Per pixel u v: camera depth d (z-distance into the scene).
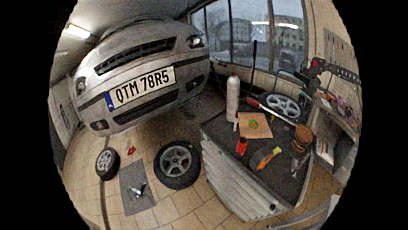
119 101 0.477
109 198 0.561
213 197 0.845
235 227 0.529
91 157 0.983
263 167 0.278
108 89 0.419
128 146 1.431
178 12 2.777
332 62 0.403
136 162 1.183
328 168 0.357
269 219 0.482
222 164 0.387
